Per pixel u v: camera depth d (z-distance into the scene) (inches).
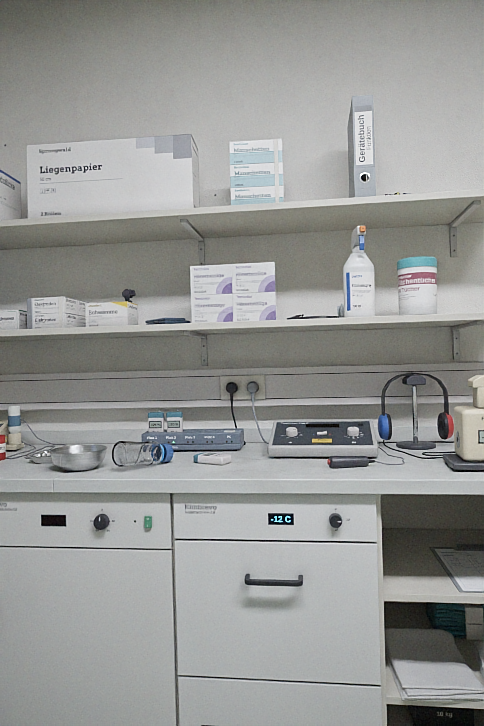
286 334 74.87
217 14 76.10
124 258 77.87
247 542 52.61
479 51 71.57
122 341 77.91
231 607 52.80
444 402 67.79
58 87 79.15
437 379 66.92
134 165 66.91
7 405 77.59
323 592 51.65
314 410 74.38
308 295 74.48
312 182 74.40
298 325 62.13
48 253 79.36
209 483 52.28
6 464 63.19
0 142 80.33
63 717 55.03
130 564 54.12
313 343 74.39
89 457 56.95
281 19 74.94
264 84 75.25
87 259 78.59
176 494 53.50
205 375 73.86
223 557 52.90
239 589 52.70
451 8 72.03
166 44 77.05
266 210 62.86
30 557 55.49
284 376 72.47
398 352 72.93
